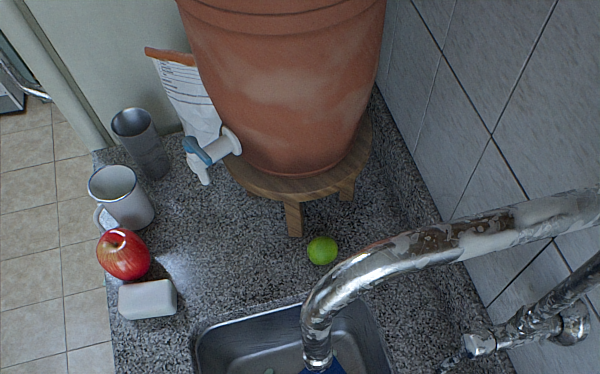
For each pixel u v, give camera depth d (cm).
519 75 33.4
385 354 60.0
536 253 37.3
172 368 56.0
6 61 60.9
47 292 161.3
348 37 35.0
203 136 62.2
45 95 66.5
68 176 182.6
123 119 61.6
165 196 66.7
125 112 61.0
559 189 32.4
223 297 59.8
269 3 30.2
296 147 45.0
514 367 46.5
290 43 33.6
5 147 189.4
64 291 161.3
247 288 60.3
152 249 63.0
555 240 34.4
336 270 15.3
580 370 35.8
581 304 33.1
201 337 61.5
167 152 70.1
